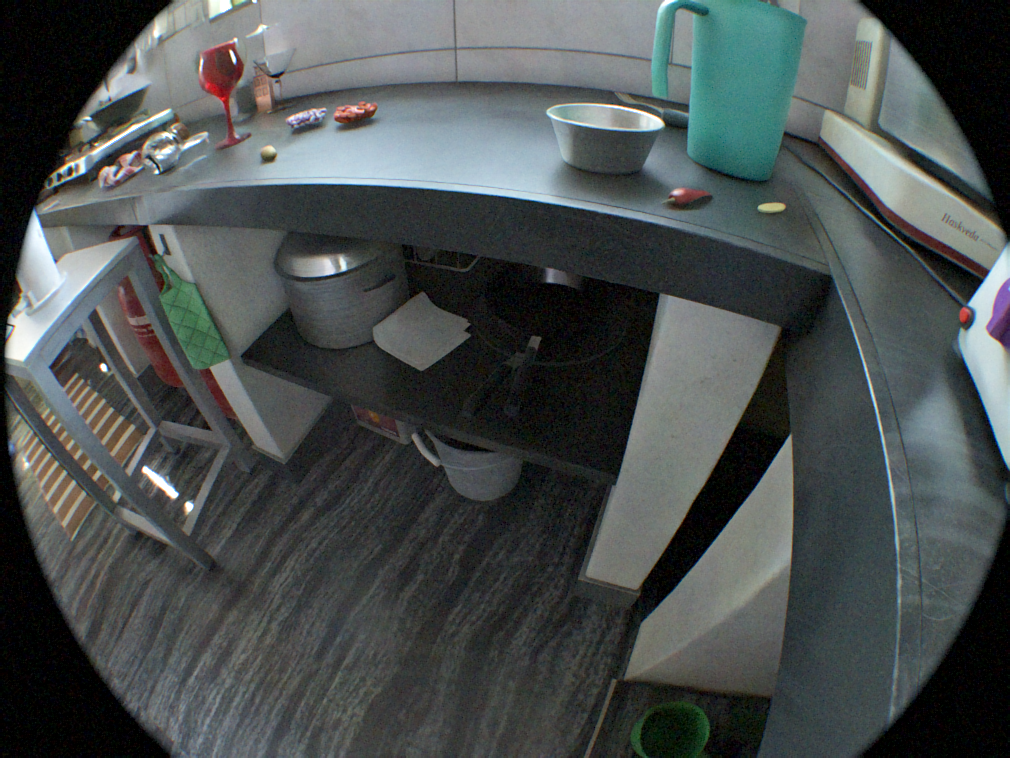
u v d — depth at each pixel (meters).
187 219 0.487
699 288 0.328
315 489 1.075
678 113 0.515
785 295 0.300
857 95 0.449
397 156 0.424
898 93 0.289
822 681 0.137
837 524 0.191
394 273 0.795
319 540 0.975
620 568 0.757
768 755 0.141
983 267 0.278
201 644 0.736
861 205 0.406
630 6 0.601
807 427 0.276
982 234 0.259
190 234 0.607
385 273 0.769
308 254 0.693
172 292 0.636
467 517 1.036
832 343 0.259
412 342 0.819
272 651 0.763
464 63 0.788
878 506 0.154
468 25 0.721
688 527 1.003
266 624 0.807
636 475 0.561
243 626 0.793
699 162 0.419
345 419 1.235
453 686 0.752
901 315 0.243
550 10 0.655
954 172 0.258
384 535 0.995
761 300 0.312
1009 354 0.137
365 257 0.725
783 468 0.372
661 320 0.407
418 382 0.755
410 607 0.874
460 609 0.876
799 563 0.221
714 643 0.456
